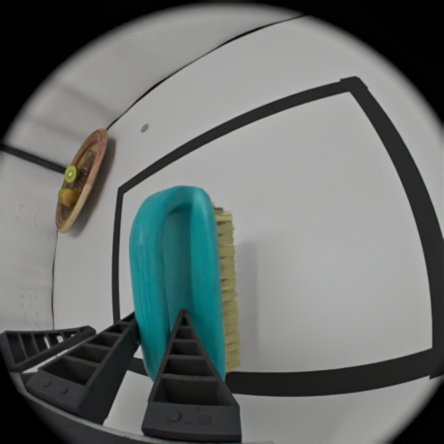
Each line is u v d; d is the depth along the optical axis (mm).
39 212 604
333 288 182
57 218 527
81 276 451
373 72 174
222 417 56
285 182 224
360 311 165
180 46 347
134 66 390
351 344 162
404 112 153
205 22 292
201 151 300
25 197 545
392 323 146
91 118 522
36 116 398
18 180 507
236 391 209
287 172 225
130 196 379
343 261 181
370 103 177
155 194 129
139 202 358
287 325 198
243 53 310
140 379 290
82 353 85
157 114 404
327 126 206
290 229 213
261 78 271
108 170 471
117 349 90
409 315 138
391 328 145
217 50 360
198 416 55
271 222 226
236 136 272
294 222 212
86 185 412
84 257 455
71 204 475
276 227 222
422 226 142
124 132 479
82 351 85
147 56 361
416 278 140
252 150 254
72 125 507
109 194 435
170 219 149
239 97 285
